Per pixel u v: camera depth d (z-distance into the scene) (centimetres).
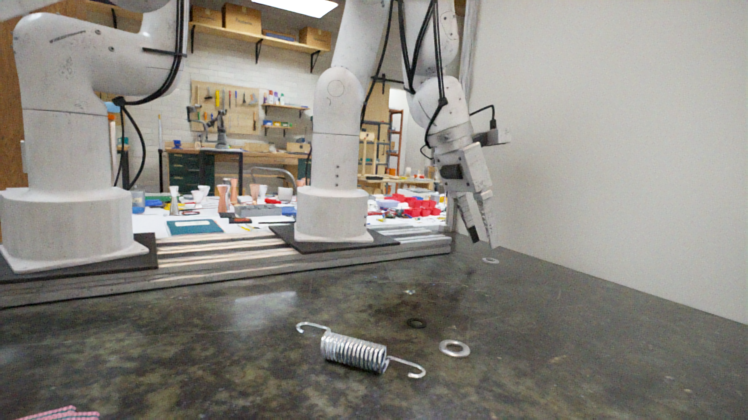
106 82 45.2
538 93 71.0
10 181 136.3
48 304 40.5
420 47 58.0
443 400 29.1
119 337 35.0
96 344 33.6
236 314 41.1
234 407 26.8
